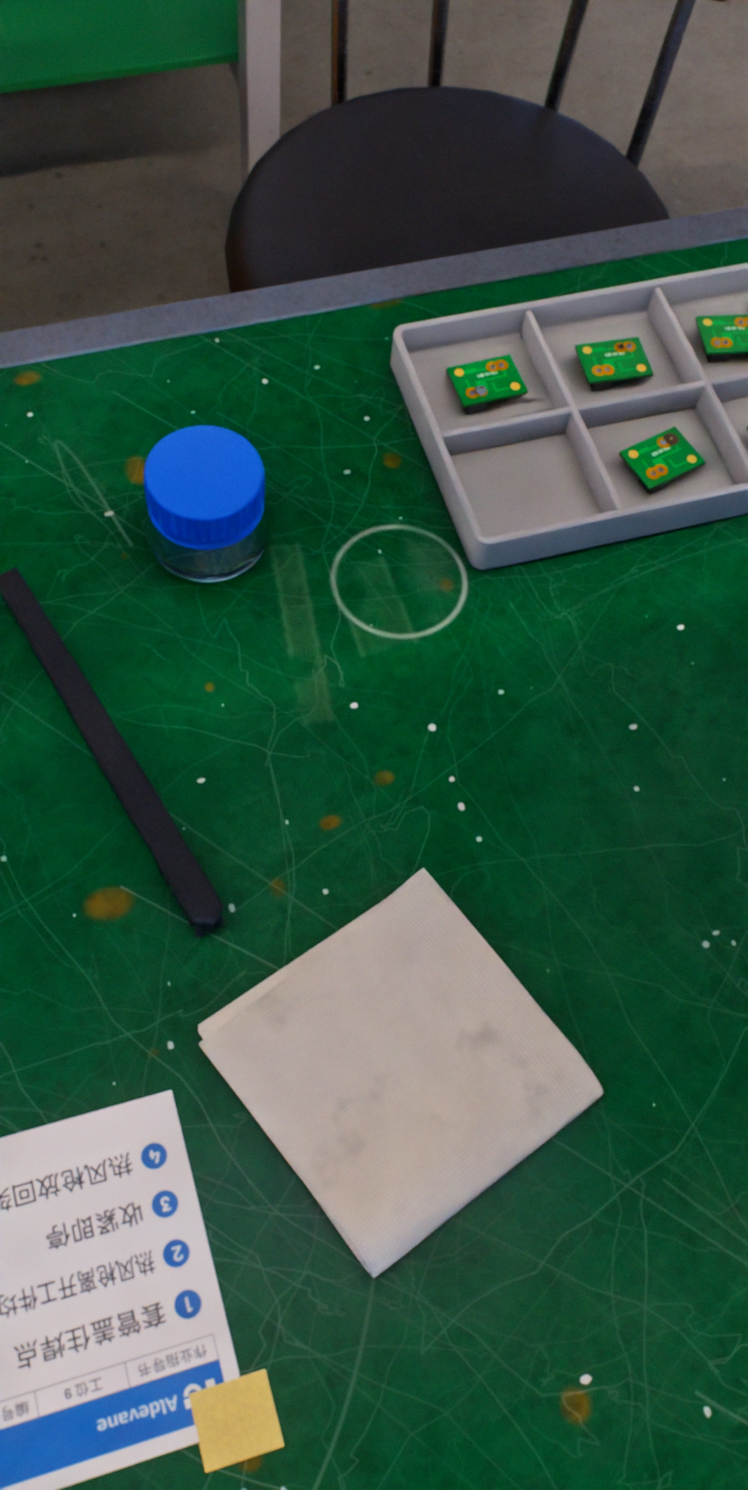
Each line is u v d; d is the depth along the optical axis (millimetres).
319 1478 410
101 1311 427
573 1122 465
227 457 530
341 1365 425
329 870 501
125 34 1493
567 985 487
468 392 594
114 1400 415
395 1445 416
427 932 482
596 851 512
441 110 1072
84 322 612
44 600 545
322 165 1033
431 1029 471
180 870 478
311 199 1016
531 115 1078
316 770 519
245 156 1583
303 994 473
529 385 609
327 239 997
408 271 640
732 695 547
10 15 1494
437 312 631
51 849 497
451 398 603
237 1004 471
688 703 544
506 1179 454
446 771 523
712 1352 434
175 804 508
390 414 601
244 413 596
